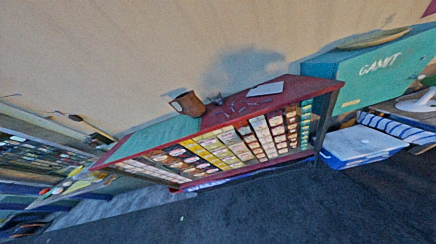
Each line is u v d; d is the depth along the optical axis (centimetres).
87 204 186.0
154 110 73.7
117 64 52.6
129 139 71.8
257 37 51.9
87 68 52.2
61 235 152.4
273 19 48.0
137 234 116.3
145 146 54.4
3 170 97.9
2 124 60.6
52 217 192.0
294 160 93.2
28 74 51.1
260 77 66.3
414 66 50.1
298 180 102.8
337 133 98.0
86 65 51.4
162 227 112.9
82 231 145.1
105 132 82.1
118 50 48.9
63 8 38.8
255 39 52.3
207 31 48.1
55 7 38.4
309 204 86.9
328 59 51.5
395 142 77.0
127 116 74.4
